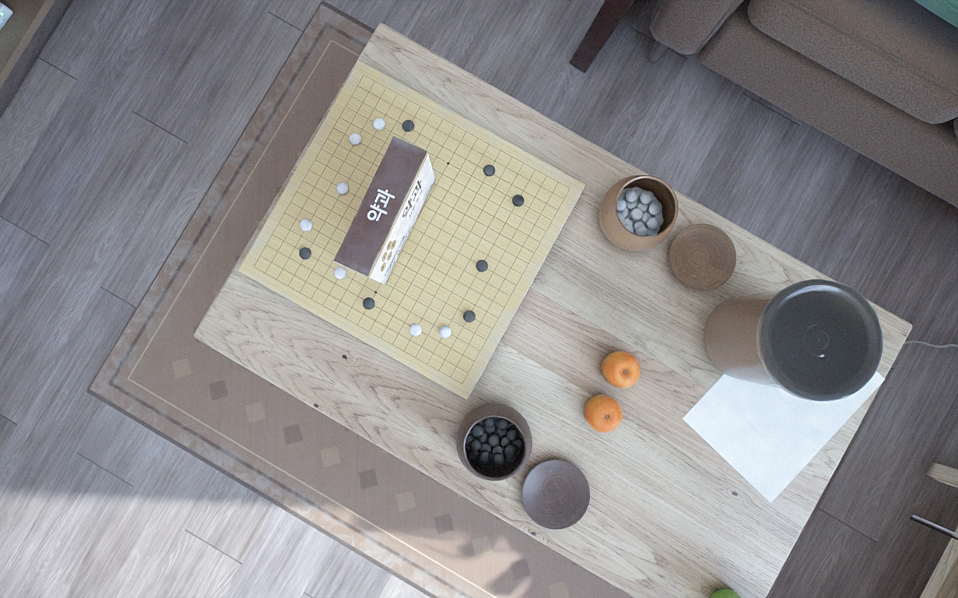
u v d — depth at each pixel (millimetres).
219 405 1208
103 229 1231
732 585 748
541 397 760
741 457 755
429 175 690
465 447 743
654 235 691
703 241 765
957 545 1047
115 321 1222
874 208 1228
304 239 740
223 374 1211
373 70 750
